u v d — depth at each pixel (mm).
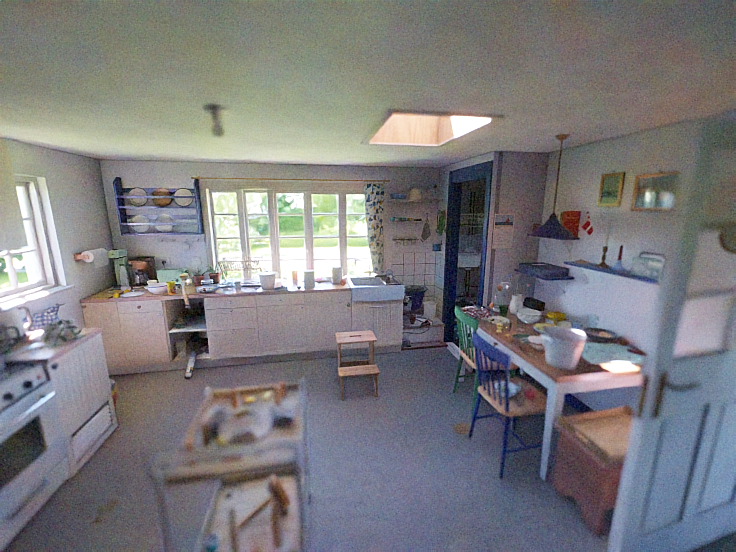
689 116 1777
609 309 2406
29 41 978
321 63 1126
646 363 1268
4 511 1581
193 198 3637
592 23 880
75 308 2991
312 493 1936
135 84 1320
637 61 1109
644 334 2156
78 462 2091
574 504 1866
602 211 2434
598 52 1045
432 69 1175
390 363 3551
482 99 1500
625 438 1753
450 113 1707
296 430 1330
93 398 2252
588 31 920
